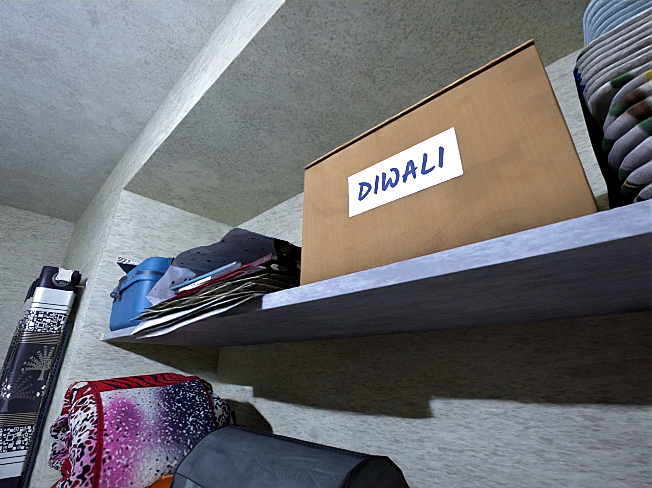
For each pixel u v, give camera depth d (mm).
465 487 663
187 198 1443
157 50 1098
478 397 697
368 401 882
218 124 1002
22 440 1045
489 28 712
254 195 1421
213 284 642
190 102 963
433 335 809
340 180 502
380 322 654
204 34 1047
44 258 2235
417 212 387
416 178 403
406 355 844
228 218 1640
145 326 732
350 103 924
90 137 1517
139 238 1368
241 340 1104
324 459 497
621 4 326
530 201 303
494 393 678
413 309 507
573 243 247
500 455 638
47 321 1182
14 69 1154
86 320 1153
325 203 511
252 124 1003
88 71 1172
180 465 654
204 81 920
